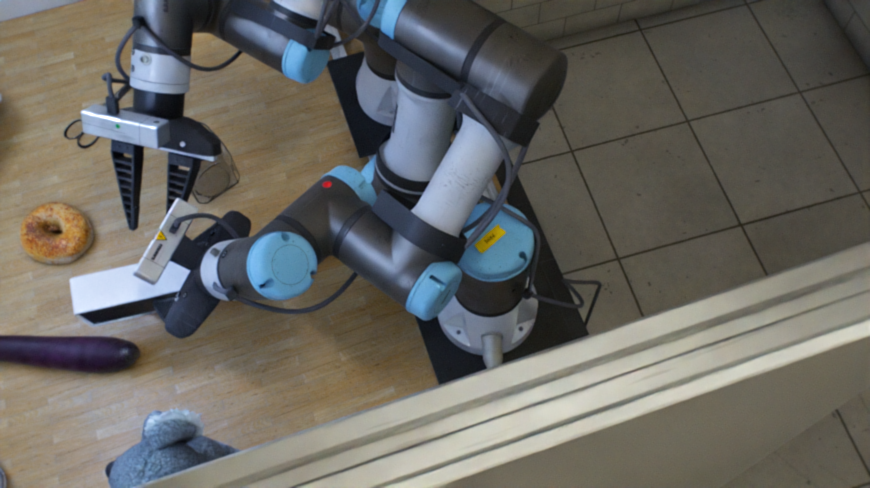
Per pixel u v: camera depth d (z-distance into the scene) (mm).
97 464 1031
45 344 1060
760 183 2000
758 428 463
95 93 1286
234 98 1276
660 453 422
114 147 964
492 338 1009
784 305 340
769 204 1974
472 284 921
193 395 1068
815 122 2075
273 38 931
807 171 2012
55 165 1228
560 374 324
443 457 309
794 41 2190
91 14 1358
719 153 2040
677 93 2123
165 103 925
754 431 469
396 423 315
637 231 1949
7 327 1115
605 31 2218
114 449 1039
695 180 2007
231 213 935
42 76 1303
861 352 357
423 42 770
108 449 1039
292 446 312
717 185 2000
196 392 1069
